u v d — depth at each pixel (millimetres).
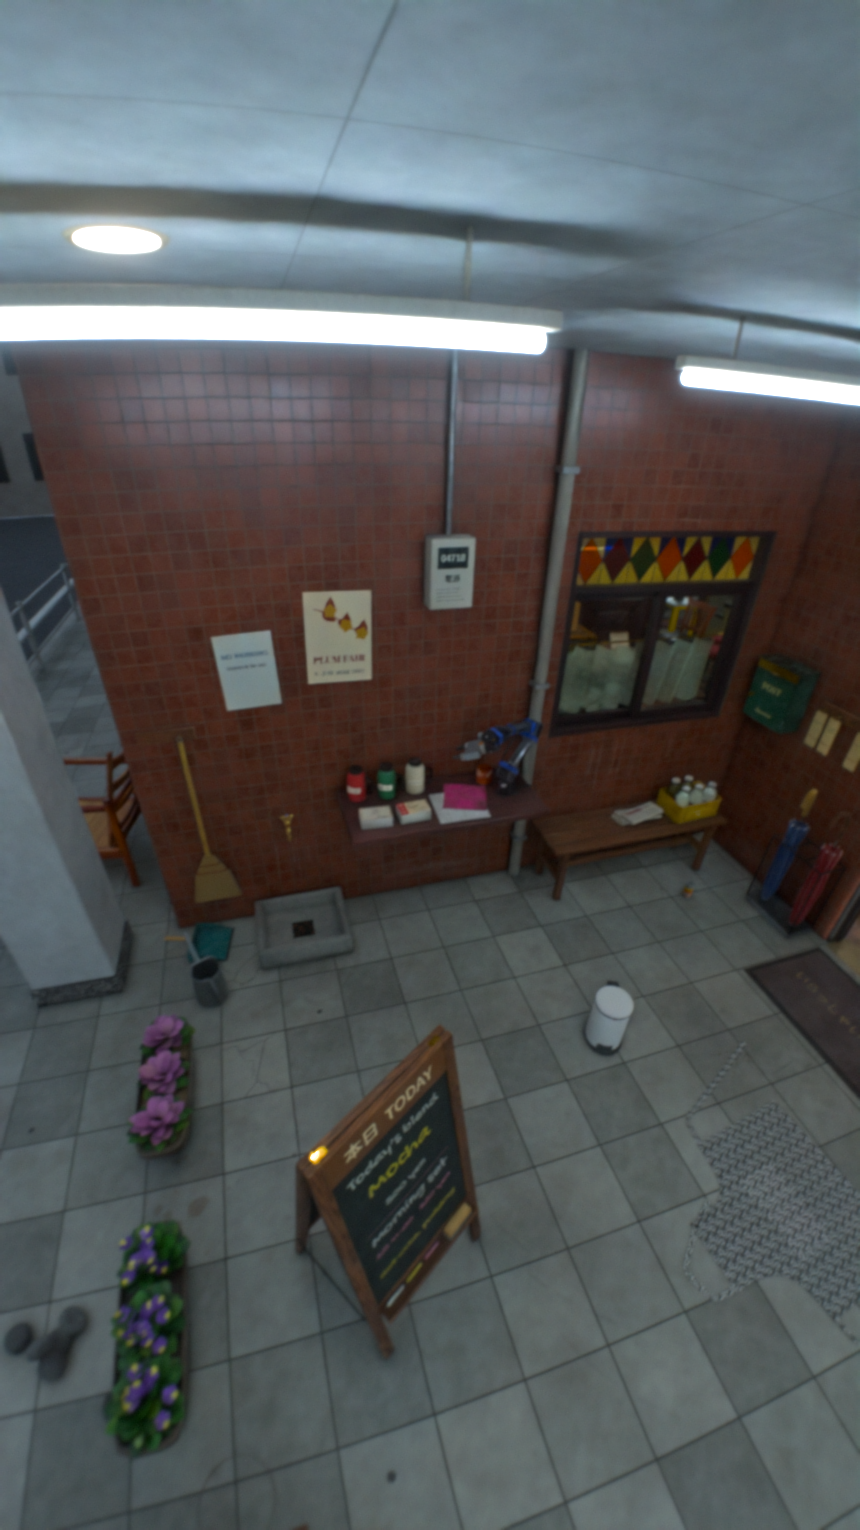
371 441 2189
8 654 2102
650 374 2326
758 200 671
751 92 442
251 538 2260
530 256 985
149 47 400
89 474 1988
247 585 2352
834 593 2877
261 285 1233
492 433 2292
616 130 528
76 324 768
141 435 1970
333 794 3034
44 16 354
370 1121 1341
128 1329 1556
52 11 350
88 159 590
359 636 2606
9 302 729
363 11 367
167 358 1871
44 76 427
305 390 2037
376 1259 1523
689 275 1047
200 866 2964
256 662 2537
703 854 3667
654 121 505
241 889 3207
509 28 383
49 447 1909
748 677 3411
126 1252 1706
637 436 2454
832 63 389
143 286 764
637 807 3523
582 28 379
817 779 3141
